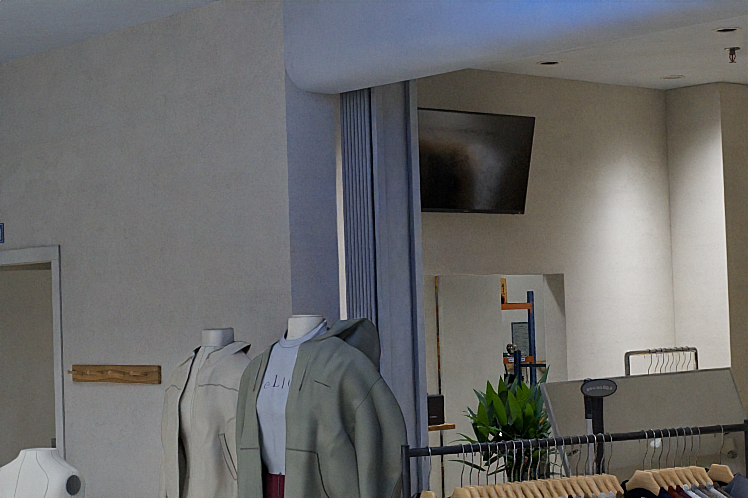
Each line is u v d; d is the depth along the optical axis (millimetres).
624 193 7424
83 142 6433
